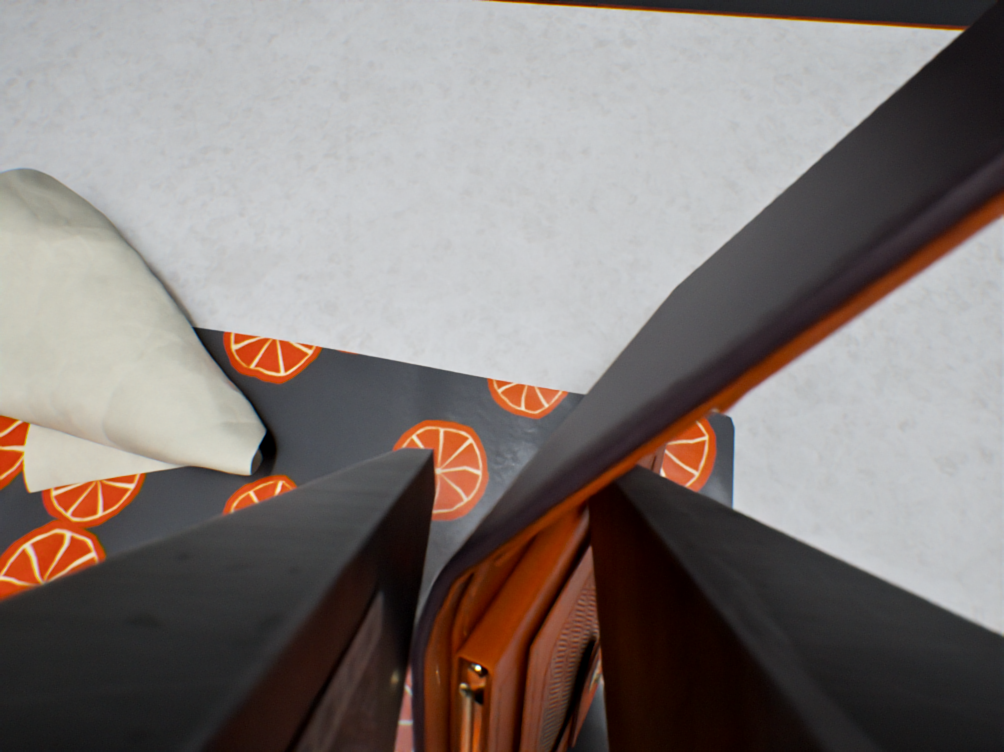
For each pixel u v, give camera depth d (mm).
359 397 244
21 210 230
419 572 88
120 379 211
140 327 221
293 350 252
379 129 294
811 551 55
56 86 306
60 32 319
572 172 283
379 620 58
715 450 235
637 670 62
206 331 255
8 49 315
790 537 59
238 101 301
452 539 224
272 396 245
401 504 69
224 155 289
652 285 262
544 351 251
